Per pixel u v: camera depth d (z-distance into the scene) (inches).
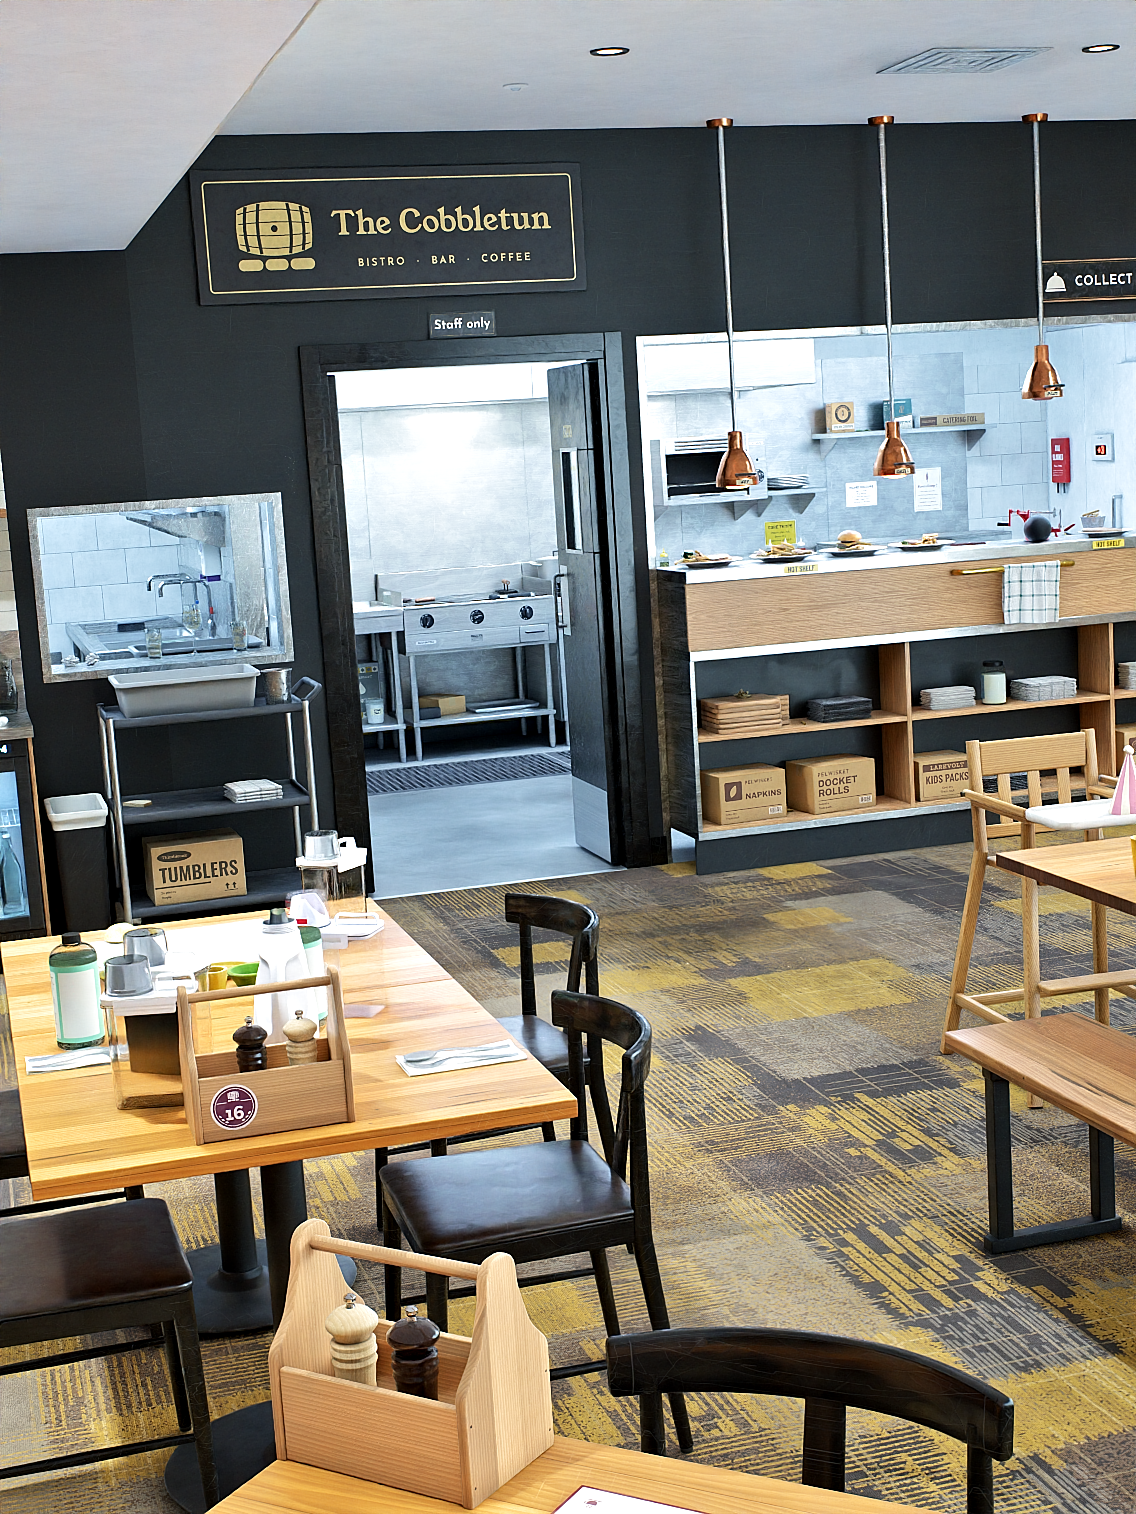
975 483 542.82
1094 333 519.18
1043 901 303.94
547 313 329.51
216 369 315.79
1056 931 285.91
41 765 315.67
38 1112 135.66
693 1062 236.36
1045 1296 167.97
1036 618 342.70
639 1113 141.81
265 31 158.62
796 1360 95.14
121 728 297.23
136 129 200.77
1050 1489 137.80
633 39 256.68
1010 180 349.58
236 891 309.19
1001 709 346.78
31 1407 159.12
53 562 478.09
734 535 525.02
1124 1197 188.02
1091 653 356.82
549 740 487.82
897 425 341.61
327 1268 88.34
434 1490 82.41
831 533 532.58
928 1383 91.31
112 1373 164.24
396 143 319.34
